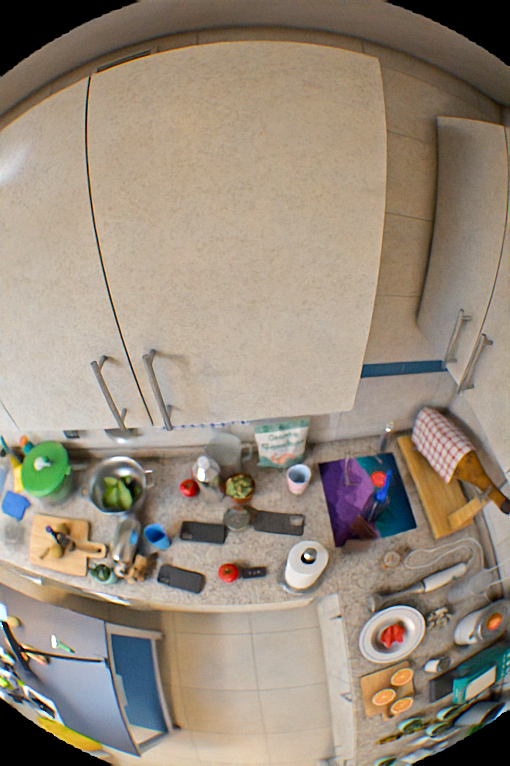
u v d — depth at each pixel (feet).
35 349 1.492
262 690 3.299
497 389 1.692
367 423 3.957
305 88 0.733
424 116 1.366
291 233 1.258
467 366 2.073
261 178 1.067
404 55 0.781
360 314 1.576
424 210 2.080
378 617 2.253
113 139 0.814
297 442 3.528
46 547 2.771
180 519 3.350
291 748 1.729
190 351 1.650
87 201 1.004
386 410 3.821
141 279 1.334
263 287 1.437
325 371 1.828
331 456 3.950
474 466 2.600
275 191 1.114
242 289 1.435
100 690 1.535
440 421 3.339
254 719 2.626
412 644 1.891
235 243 1.273
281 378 1.836
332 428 3.956
